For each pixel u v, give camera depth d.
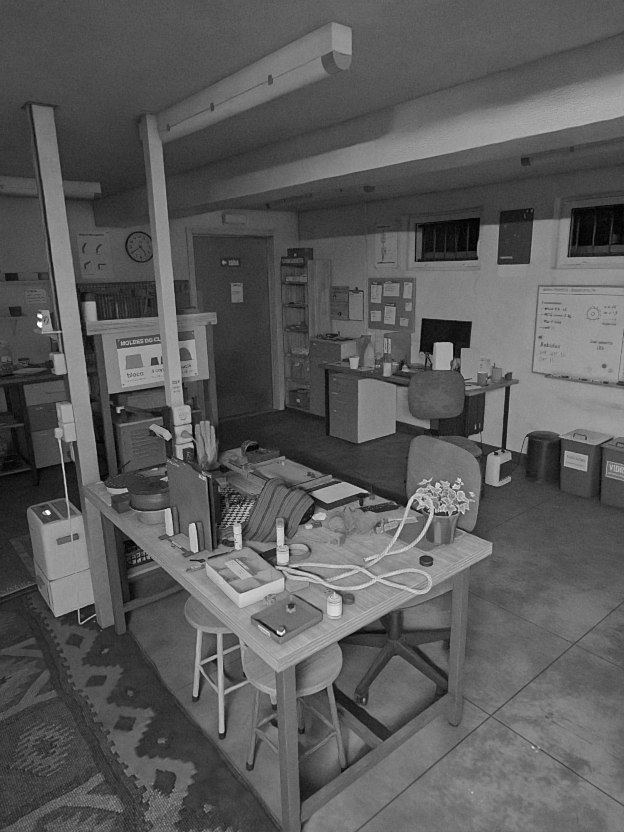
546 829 1.706
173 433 2.615
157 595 2.745
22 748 2.033
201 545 1.888
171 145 2.903
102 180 3.955
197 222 5.725
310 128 2.616
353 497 2.263
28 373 4.407
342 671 2.392
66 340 2.357
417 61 1.788
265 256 6.434
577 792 1.822
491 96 1.946
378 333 5.827
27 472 4.883
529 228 4.359
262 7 1.395
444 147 2.127
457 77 1.950
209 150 3.045
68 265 2.308
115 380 2.626
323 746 2.019
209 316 2.866
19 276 4.800
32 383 4.412
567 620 2.698
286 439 5.657
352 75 1.905
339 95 2.124
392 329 5.639
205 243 5.938
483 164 3.665
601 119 1.688
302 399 6.576
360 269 5.866
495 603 2.846
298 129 2.629
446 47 1.679
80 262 5.085
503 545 3.430
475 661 2.434
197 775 1.909
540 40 1.642
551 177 4.161
